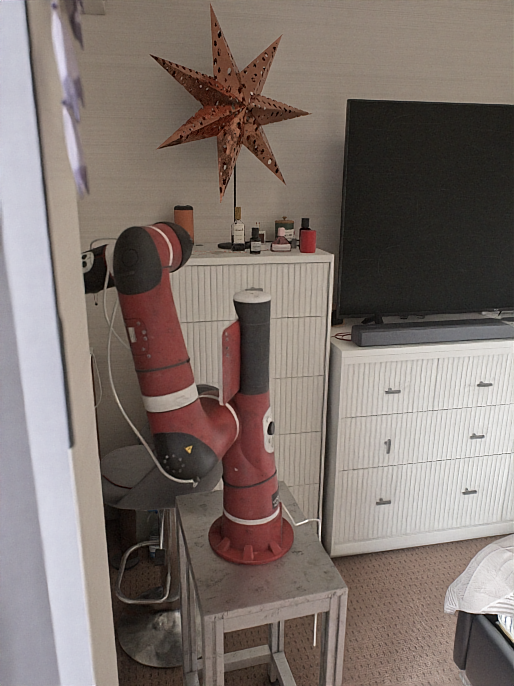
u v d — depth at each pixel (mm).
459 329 2101
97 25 2012
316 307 2043
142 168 2184
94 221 2205
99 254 1166
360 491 2225
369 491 2234
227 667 1685
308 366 2107
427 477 2273
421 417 2182
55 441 526
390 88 2290
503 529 2424
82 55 2029
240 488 1238
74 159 521
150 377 1011
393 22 2217
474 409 2223
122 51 2052
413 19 2230
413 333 2065
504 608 1509
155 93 2116
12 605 449
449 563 2322
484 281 2308
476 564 1596
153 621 1947
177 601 1952
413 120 2051
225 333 1081
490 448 2298
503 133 2137
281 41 2153
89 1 1848
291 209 2352
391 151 2068
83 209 2183
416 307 2278
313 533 1354
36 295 483
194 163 2218
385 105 2014
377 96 2289
